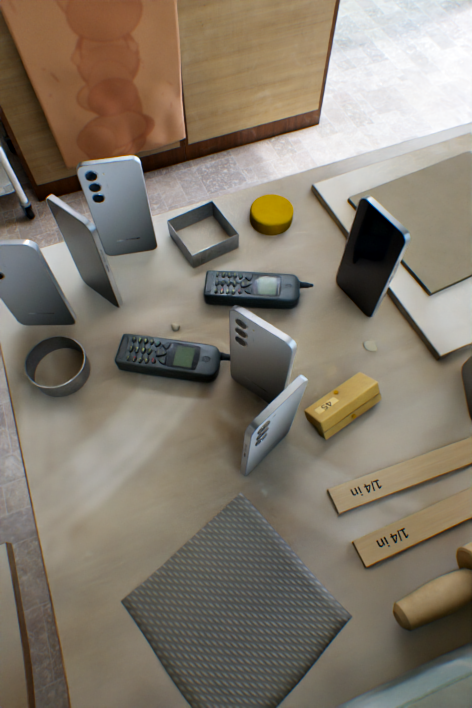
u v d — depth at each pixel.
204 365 0.608
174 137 1.880
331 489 0.554
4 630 0.568
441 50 2.450
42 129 1.748
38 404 0.617
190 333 0.663
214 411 0.608
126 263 0.723
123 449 0.587
